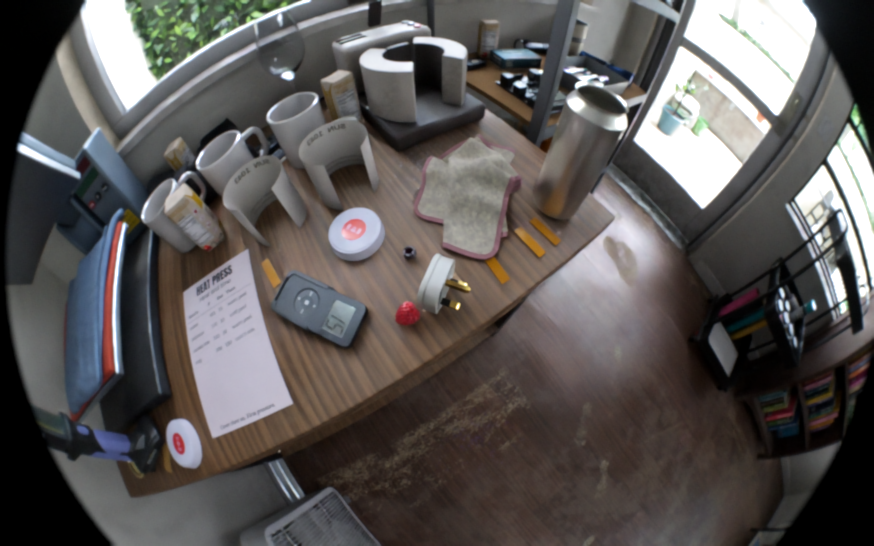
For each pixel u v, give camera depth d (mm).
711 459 634
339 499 695
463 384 944
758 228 683
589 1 613
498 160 335
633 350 976
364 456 803
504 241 320
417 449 825
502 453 815
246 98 394
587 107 198
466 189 318
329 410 229
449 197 320
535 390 925
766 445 447
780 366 528
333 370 249
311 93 328
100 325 126
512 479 761
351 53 345
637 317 1046
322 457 787
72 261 199
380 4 325
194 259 306
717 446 662
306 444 699
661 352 961
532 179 368
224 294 282
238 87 364
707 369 884
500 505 709
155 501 167
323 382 242
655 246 1226
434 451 823
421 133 379
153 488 119
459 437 849
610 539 553
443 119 382
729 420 714
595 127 203
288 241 320
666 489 626
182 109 304
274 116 325
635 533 538
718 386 821
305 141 298
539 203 327
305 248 315
